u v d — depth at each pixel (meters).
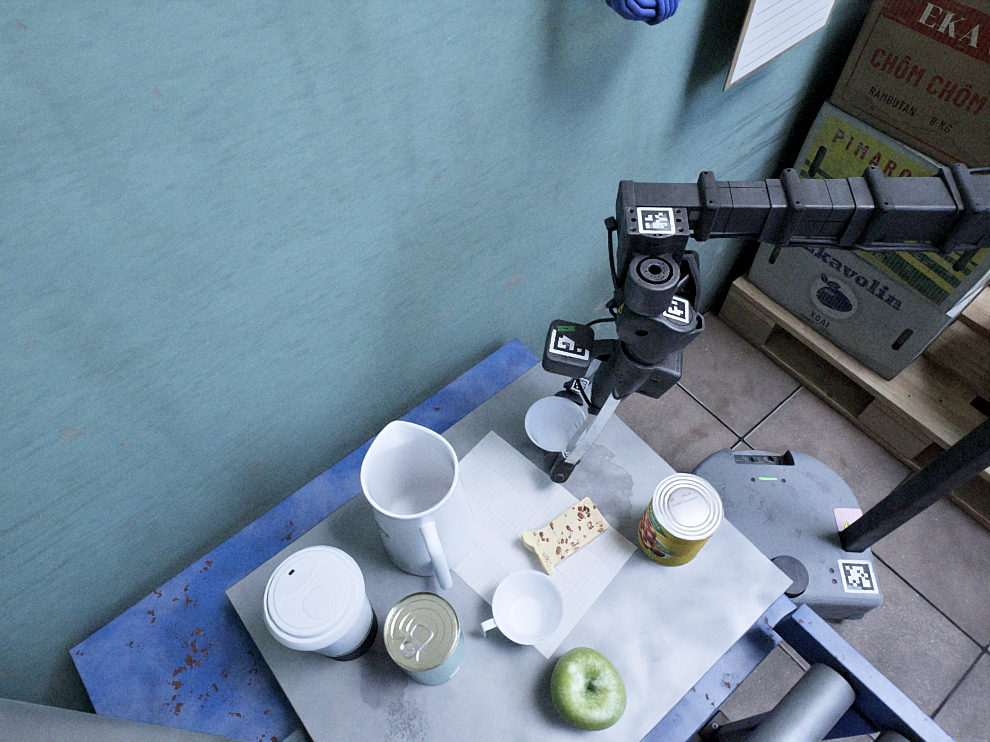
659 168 1.058
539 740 0.696
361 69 0.579
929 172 1.134
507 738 0.698
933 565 1.399
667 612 0.760
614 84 0.833
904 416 1.440
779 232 0.608
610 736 0.696
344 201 0.667
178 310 0.622
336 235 0.691
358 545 0.811
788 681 1.289
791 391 1.629
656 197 0.603
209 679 0.814
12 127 0.436
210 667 0.821
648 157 1.011
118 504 0.748
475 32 0.634
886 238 0.610
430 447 0.719
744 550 0.796
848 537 1.241
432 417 0.998
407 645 0.646
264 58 0.515
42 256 0.505
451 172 0.743
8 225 0.474
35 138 0.449
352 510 0.835
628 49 0.804
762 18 0.853
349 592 0.614
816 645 0.730
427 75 0.630
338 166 0.633
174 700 0.803
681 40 0.864
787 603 0.844
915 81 1.072
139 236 0.546
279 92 0.543
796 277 1.498
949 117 1.068
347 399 0.911
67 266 0.523
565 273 1.086
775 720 0.701
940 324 1.287
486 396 1.015
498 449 0.873
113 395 0.639
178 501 0.816
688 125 1.027
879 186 0.585
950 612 1.349
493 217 0.852
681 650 0.739
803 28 0.944
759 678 1.293
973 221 0.577
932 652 1.311
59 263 0.517
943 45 1.013
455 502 0.683
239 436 0.809
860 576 1.232
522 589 0.761
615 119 0.885
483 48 0.653
